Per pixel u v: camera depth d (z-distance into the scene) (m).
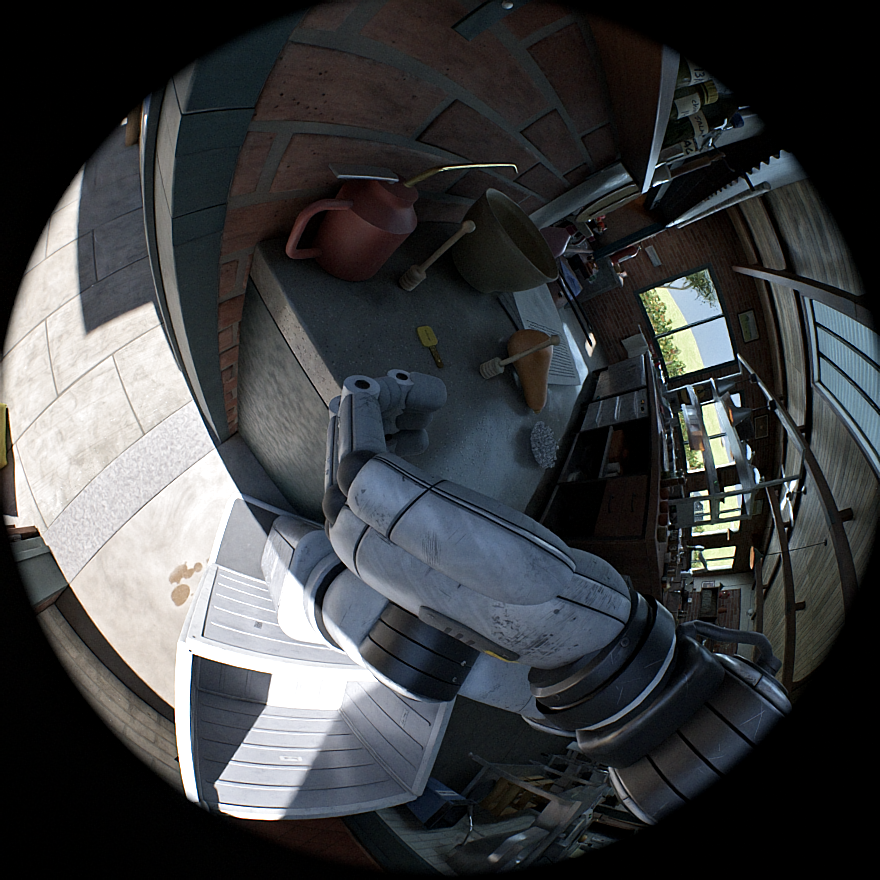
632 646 0.058
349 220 0.173
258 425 0.525
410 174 0.214
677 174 0.307
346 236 0.187
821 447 1.168
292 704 0.543
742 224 1.486
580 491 1.926
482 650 0.084
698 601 3.053
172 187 0.068
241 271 0.209
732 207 1.533
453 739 1.041
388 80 0.081
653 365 2.593
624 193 0.404
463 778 0.953
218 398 0.456
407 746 0.403
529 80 0.104
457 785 0.901
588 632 0.062
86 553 0.335
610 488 1.622
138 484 0.555
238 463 0.829
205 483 0.733
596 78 0.092
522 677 0.238
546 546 0.072
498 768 0.881
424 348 0.289
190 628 0.227
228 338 0.304
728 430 1.673
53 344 0.280
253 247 0.190
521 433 0.377
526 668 0.247
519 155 0.244
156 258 0.177
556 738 1.706
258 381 0.361
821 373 1.080
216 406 0.483
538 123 0.177
